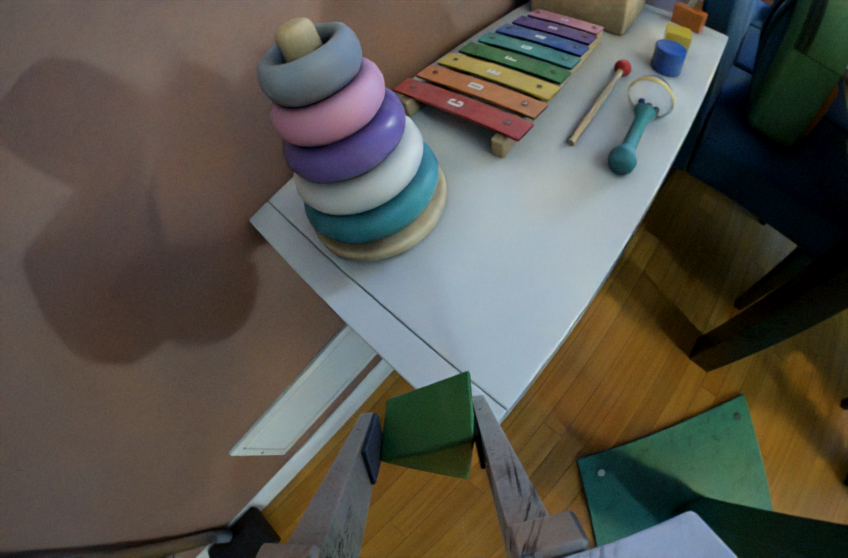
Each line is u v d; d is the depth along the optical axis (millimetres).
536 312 241
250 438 591
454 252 276
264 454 668
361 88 185
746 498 569
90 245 229
